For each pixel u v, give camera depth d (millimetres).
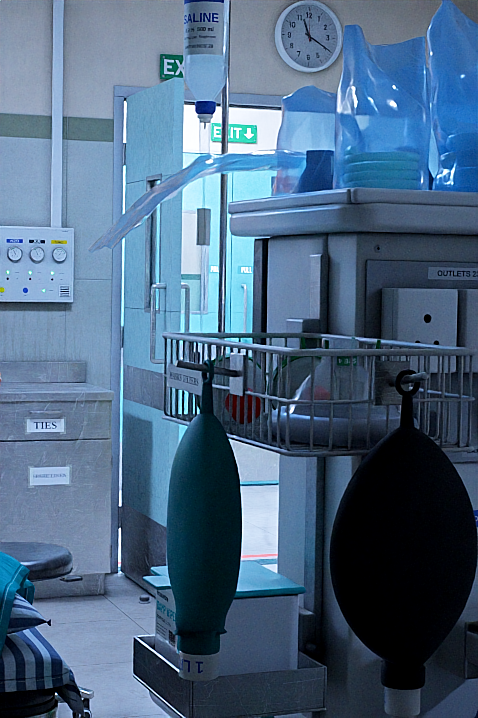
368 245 1297
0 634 1820
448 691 1354
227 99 2235
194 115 8956
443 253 1325
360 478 1002
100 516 5897
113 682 4705
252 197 9109
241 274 9114
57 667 1837
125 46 6328
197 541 1070
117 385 6394
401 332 1276
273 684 1281
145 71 6365
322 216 1302
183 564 1088
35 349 6264
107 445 5890
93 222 6319
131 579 6309
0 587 1864
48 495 5819
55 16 6181
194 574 1075
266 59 6553
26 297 6177
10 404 5750
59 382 6291
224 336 1301
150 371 5982
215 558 1056
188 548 1081
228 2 2158
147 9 6352
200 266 10496
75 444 5845
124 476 6371
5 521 5766
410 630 1008
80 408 5847
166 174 5767
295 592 1301
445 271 1323
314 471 1358
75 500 5858
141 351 6112
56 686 1826
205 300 9041
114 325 6374
